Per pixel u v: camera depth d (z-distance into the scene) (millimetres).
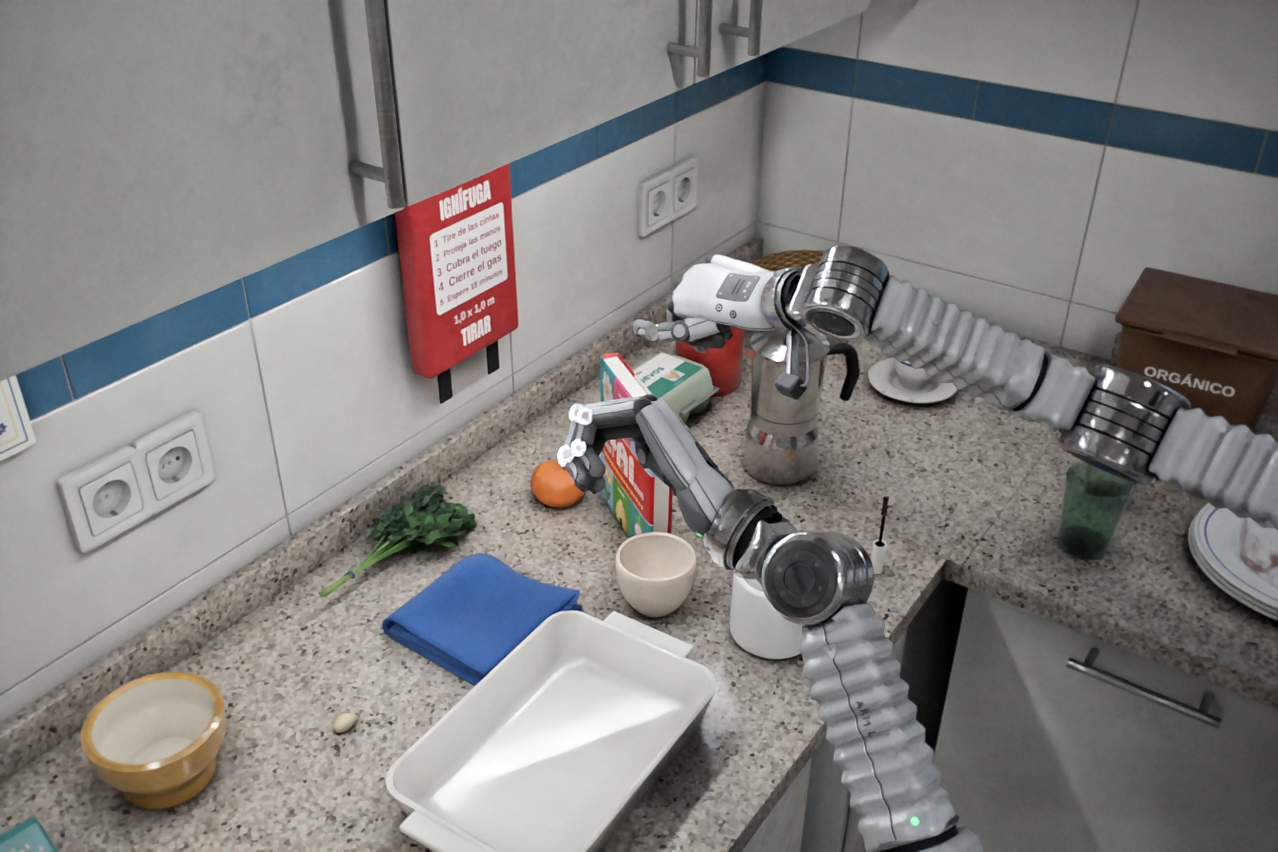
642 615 1312
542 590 1315
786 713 1187
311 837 1055
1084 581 1367
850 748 823
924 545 1423
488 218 1390
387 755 1137
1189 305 1558
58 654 1134
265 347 1231
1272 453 996
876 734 816
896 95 1836
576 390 1734
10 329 643
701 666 1161
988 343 1091
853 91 1876
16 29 596
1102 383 1080
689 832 1062
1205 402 1538
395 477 1451
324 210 804
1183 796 1402
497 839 1046
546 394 1669
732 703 1198
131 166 673
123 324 701
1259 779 1332
